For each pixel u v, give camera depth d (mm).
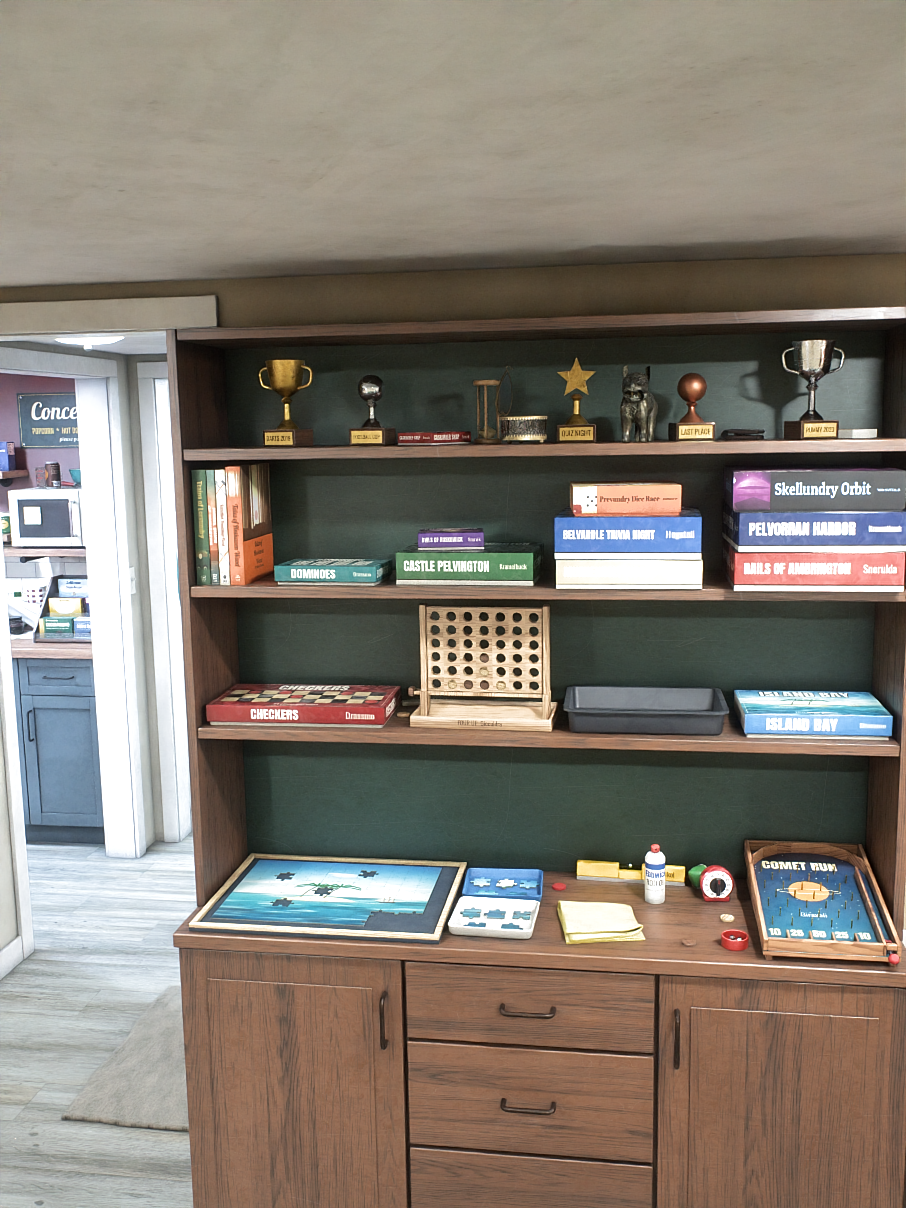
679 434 2208
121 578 4862
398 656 2546
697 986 2145
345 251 2124
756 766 2462
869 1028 2104
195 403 2334
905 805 2155
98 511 4826
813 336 2310
